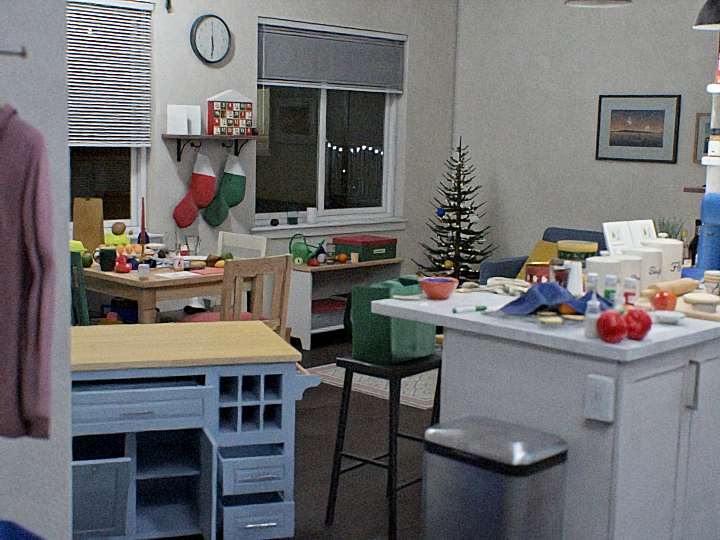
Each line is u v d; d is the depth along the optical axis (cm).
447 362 336.0
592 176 763.5
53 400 286.6
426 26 812.2
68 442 291.5
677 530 326.7
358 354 388.9
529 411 315.2
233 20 678.0
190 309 575.5
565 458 295.2
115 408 339.4
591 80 758.1
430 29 816.0
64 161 280.8
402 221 814.7
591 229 767.4
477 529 290.5
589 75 758.9
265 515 362.1
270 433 375.2
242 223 702.5
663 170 724.4
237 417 371.3
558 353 306.4
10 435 238.7
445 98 838.3
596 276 352.9
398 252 818.7
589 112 761.2
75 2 611.2
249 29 688.2
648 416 306.2
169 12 642.4
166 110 648.8
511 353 318.2
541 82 787.7
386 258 757.0
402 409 564.9
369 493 433.8
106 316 562.8
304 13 720.9
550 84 782.3
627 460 298.9
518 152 806.9
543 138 790.2
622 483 298.3
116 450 399.1
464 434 296.3
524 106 799.9
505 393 320.9
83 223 584.0
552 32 777.8
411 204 823.3
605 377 294.6
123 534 363.0
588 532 304.0
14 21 266.4
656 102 722.8
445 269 799.2
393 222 808.9
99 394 337.0
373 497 429.3
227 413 388.1
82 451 395.1
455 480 294.6
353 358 390.3
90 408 336.9
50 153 277.6
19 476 281.9
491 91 820.2
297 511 411.3
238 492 359.2
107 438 397.4
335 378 627.7
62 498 292.2
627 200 745.3
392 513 378.8
